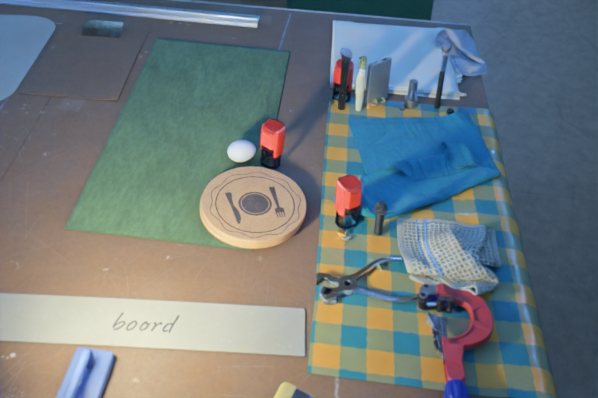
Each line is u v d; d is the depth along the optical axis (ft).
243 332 4.307
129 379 4.057
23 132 5.711
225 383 4.055
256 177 5.267
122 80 6.288
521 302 4.535
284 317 4.399
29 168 5.384
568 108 11.376
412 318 4.435
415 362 4.199
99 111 5.951
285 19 7.237
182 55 6.634
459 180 5.398
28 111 5.924
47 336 4.249
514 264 4.769
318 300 4.513
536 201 9.692
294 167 5.481
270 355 4.202
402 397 4.028
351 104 6.135
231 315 4.398
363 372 4.135
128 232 4.895
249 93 6.197
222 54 6.669
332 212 5.114
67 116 5.887
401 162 5.554
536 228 9.301
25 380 4.038
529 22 13.474
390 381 4.098
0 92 6.105
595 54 12.666
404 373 4.140
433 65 6.597
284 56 6.681
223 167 5.438
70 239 4.847
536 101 11.492
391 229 5.008
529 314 4.469
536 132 10.865
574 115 11.237
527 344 4.296
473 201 5.235
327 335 4.317
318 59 6.676
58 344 4.219
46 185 5.247
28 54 6.573
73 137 5.680
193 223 4.978
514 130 10.882
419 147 5.704
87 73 6.356
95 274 4.623
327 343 4.274
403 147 5.697
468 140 5.770
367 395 4.029
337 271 4.697
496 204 5.206
